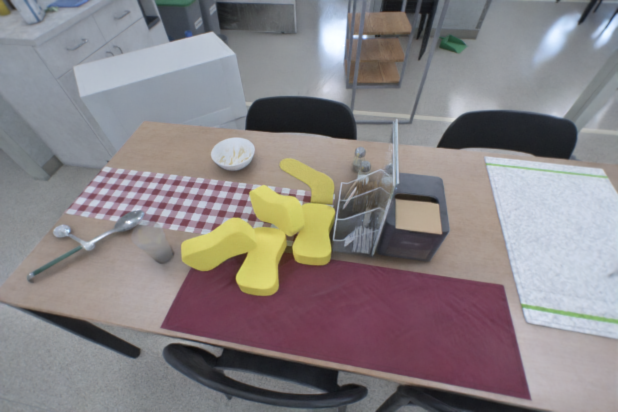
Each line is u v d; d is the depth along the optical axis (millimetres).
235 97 1733
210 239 736
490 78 2773
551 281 753
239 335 697
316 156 1080
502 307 719
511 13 3729
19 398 1267
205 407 1226
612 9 3710
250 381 1280
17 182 2094
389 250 785
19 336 1429
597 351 653
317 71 2956
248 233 732
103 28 1811
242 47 3352
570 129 1089
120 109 1465
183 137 1174
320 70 2967
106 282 793
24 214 1908
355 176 1011
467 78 2786
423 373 636
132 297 764
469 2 3047
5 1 1720
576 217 873
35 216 1895
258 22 3513
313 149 1105
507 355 653
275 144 1130
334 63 3049
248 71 2999
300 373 891
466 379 627
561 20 3548
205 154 1106
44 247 869
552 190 940
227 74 1616
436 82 2758
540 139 1153
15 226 1849
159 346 1381
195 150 1122
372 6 3220
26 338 1422
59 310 749
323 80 2843
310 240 800
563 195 926
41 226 1843
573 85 2656
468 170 1013
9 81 1653
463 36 3292
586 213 881
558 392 608
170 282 787
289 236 866
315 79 2860
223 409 1220
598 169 991
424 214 716
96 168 2156
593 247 809
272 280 730
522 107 2471
